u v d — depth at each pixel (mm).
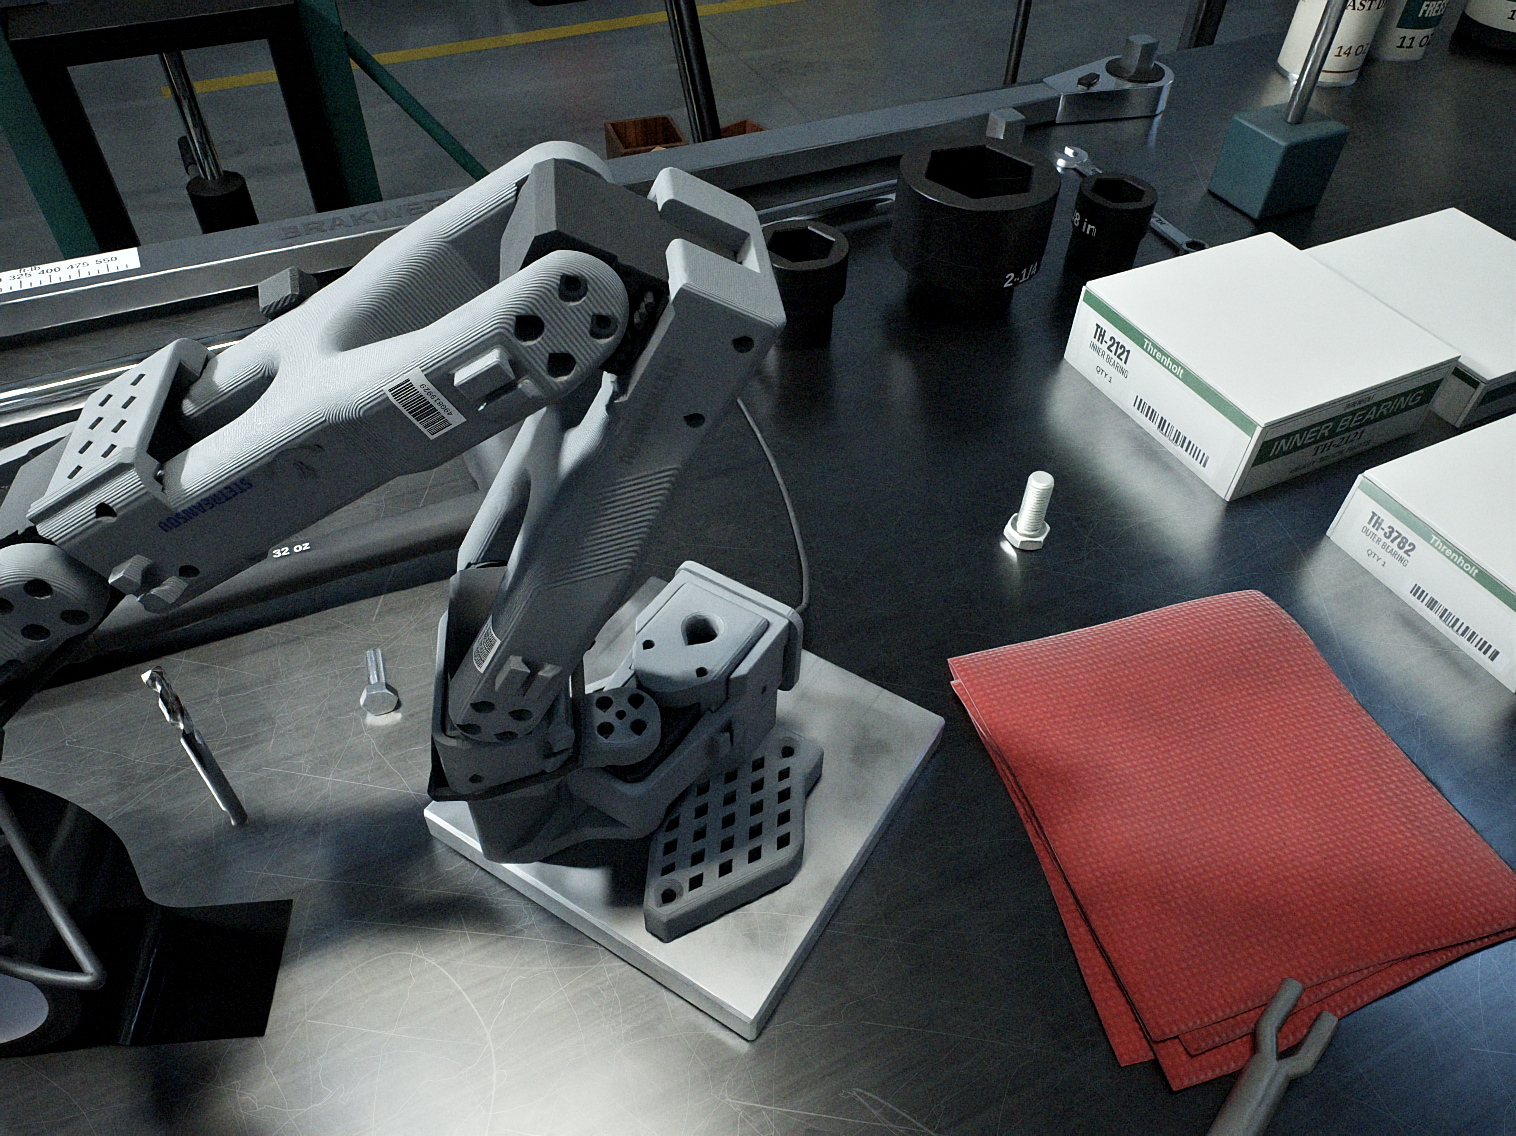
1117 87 835
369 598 490
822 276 591
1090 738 439
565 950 380
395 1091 347
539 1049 357
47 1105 341
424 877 398
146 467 222
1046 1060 359
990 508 542
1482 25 969
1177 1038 360
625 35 3102
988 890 400
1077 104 834
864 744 423
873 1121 345
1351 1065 361
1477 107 886
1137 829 411
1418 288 633
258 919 384
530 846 354
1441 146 835
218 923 383
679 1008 367
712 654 358
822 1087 351
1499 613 465
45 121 1373
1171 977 370
